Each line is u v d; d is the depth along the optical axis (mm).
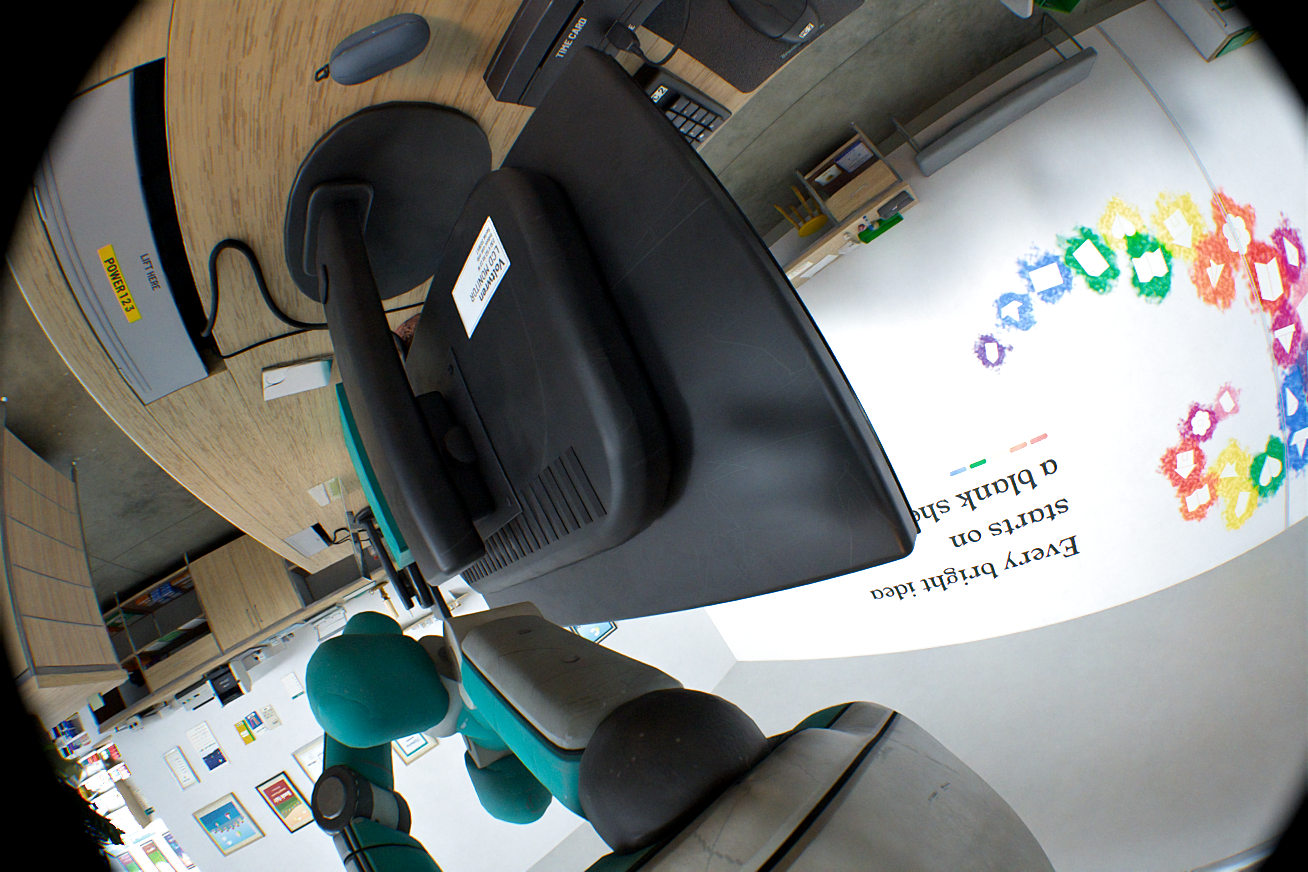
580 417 165
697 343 162
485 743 68
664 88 278
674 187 146
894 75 1478
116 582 845
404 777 2440
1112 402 1841
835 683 3792
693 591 206
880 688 3318
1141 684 1337
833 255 2648
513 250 162
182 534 1368
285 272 231
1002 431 2474
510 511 225
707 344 160
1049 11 811
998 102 1370
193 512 1357
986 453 2603
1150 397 1617
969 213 2089
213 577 1636
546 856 2779
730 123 1555
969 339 2429
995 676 2510
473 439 229
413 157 222
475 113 229
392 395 201
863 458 137
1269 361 748
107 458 540
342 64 103
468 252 185
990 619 2913
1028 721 1892
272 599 1951
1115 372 1770
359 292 201
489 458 222
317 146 154
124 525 791
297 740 1943
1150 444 1688
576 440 171
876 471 137
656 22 215
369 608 2928
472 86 203
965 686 2649
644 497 170
